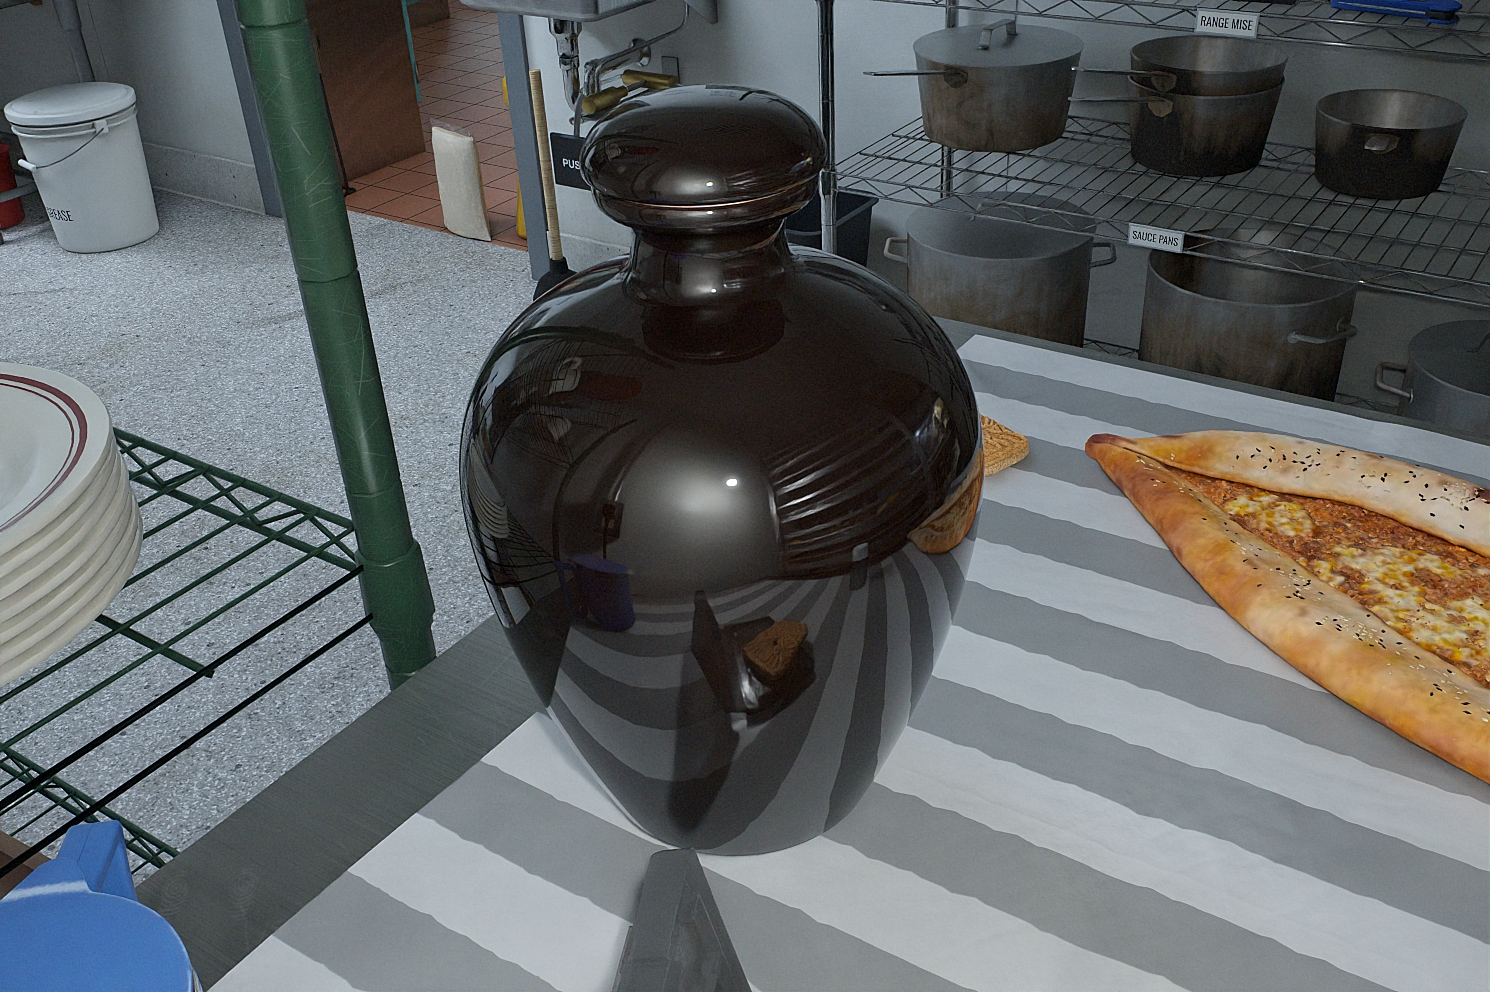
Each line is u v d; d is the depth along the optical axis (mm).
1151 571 627
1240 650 577
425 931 470
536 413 398
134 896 398
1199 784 511
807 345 396
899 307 428
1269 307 2044
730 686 404
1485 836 485
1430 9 1680
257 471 2679
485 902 480
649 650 398
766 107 392
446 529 2472
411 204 3931
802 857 491
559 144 2738
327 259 570
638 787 456
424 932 470
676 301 403
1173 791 510
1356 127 1978
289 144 544
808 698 414
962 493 417
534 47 3095
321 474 2658
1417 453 701
